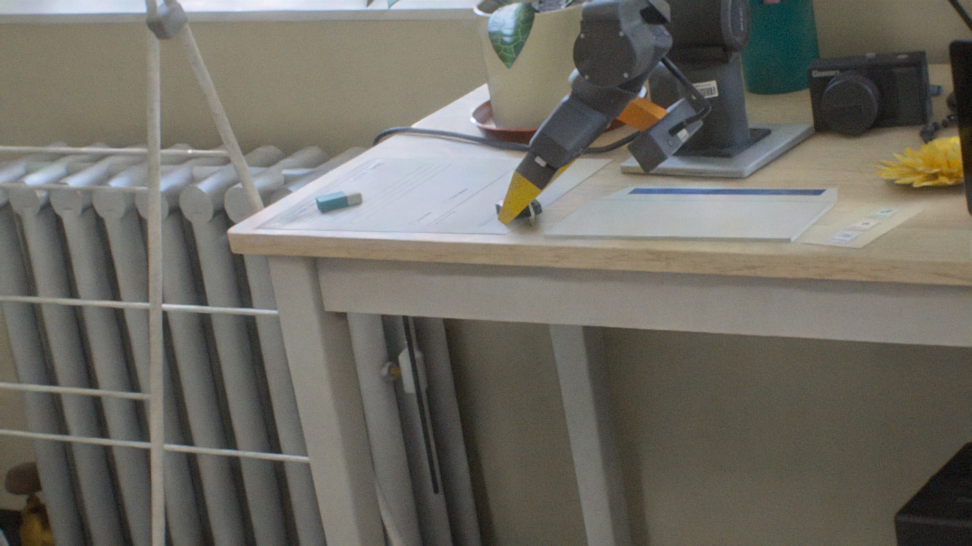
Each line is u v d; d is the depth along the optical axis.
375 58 3.353
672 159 2.746
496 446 3.460
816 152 2.728
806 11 2.927
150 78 2.755
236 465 3.512
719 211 2.590
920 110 2.753
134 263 3.414
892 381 3.140
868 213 2.529
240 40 3.448
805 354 3.187
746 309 2.547
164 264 3.379
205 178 3.340
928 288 2.444
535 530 3.474
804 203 2.573
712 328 2.573
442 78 3.313
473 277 2.692
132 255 3.411
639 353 3.303
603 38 2.509
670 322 2.594
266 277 3.312
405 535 3.337
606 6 2.505
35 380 3.568
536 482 3.447
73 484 3.636
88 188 2.808
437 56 3.306
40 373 3.568
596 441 3.263
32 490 3.715
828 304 2.501
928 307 2.450
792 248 2.473
